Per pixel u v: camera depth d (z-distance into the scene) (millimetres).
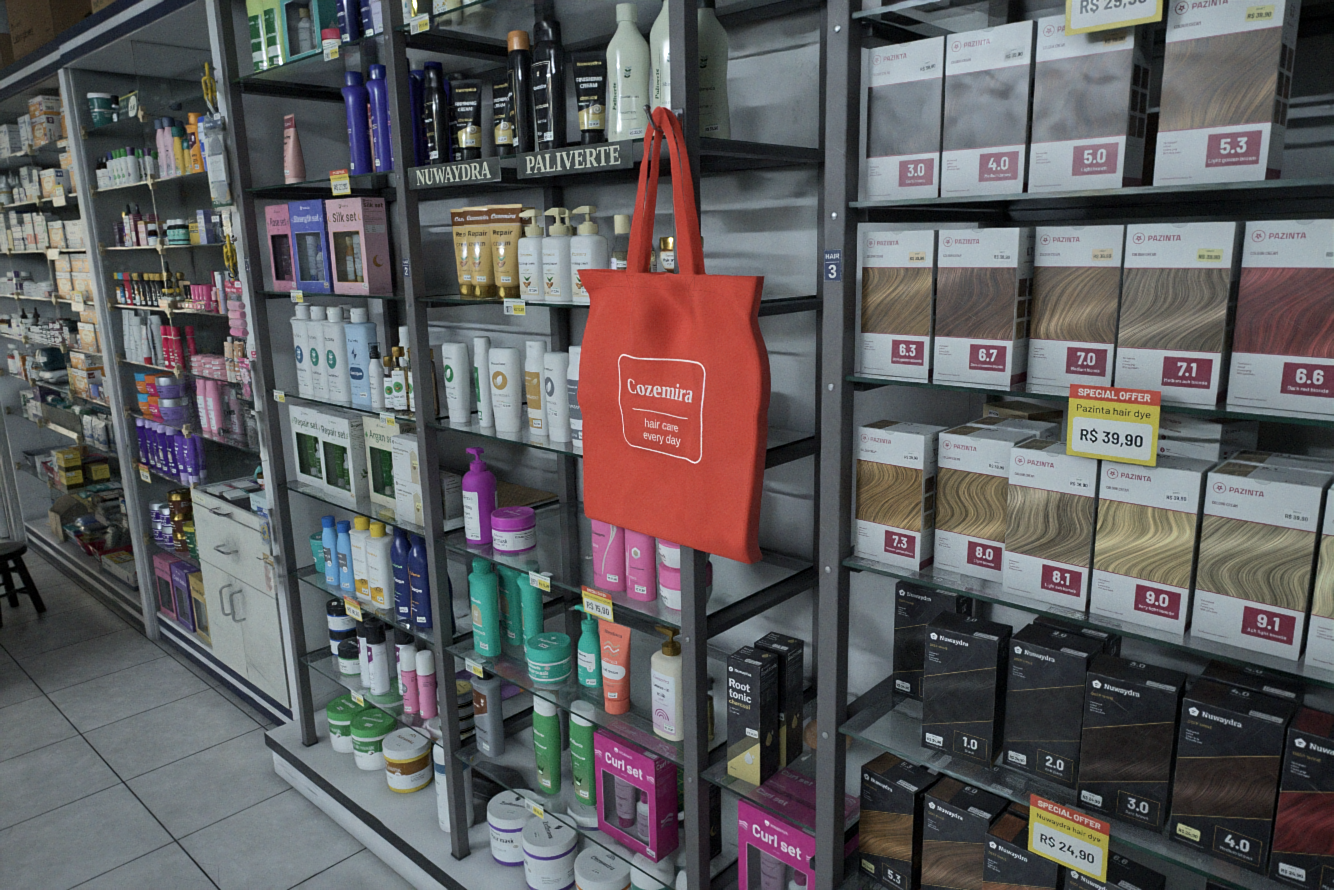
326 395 2199
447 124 1735
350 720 2512
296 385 2594
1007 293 988
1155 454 887
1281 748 884
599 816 1742
